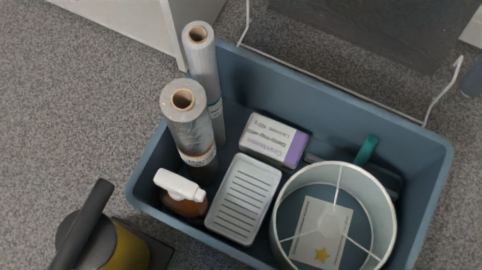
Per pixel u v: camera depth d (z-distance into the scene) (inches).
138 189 34.23
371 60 45.31
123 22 44.00
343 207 40.99
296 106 38.98
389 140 36.67
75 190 42.32
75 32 46.95
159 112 44.28
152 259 39.96
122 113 44.34
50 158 43.23
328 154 42.42
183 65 44.05
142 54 46.05
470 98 43.96
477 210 40.94
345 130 38.69
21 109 44.70
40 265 40.46
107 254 28.50
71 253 26.74
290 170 41.00
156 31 43.63
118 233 30.29
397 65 45.10
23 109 44.70
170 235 40.98
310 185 41.65
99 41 46.58
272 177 39.30
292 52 45.74
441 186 32.54
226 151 42.72
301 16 45.99
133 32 43.66
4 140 43.84
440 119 43.44
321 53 45.64
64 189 42.36
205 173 37.76
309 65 45.30
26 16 47.64
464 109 43.66
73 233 26.97
